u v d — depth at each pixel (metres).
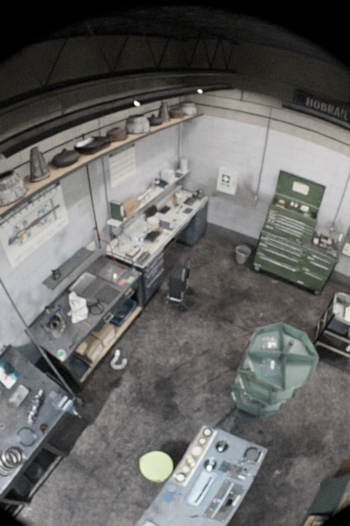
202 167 4.947
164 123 3.364
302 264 4.462
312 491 2.394
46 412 2.407
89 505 2.373
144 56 2.768
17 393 2.499
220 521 1.685
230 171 4.582
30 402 2.460
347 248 4.350
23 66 1.516
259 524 2.170
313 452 2.816
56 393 2.443
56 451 2.523
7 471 1.844
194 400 3.465
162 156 4.383
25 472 2.471
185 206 4.979
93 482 2.615
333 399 3.339
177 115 3.549
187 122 4.441
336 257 4.068
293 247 4.319
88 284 3.638
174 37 2.963
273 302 4.641
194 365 3.832
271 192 4.570
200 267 5.212
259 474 2.702
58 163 2.216
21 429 2.229
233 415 3.304
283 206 4.307
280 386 2.317
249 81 3.373
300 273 4.598
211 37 2.809
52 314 2.883
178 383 3.638
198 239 5.800
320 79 2.716
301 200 4.312
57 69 1.876
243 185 4.773
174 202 5.008
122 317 4.132
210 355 3.945
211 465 2.075
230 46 3.018
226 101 3.823
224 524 1.666
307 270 4.481
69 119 1.436
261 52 2.870
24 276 2.788
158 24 1.874
